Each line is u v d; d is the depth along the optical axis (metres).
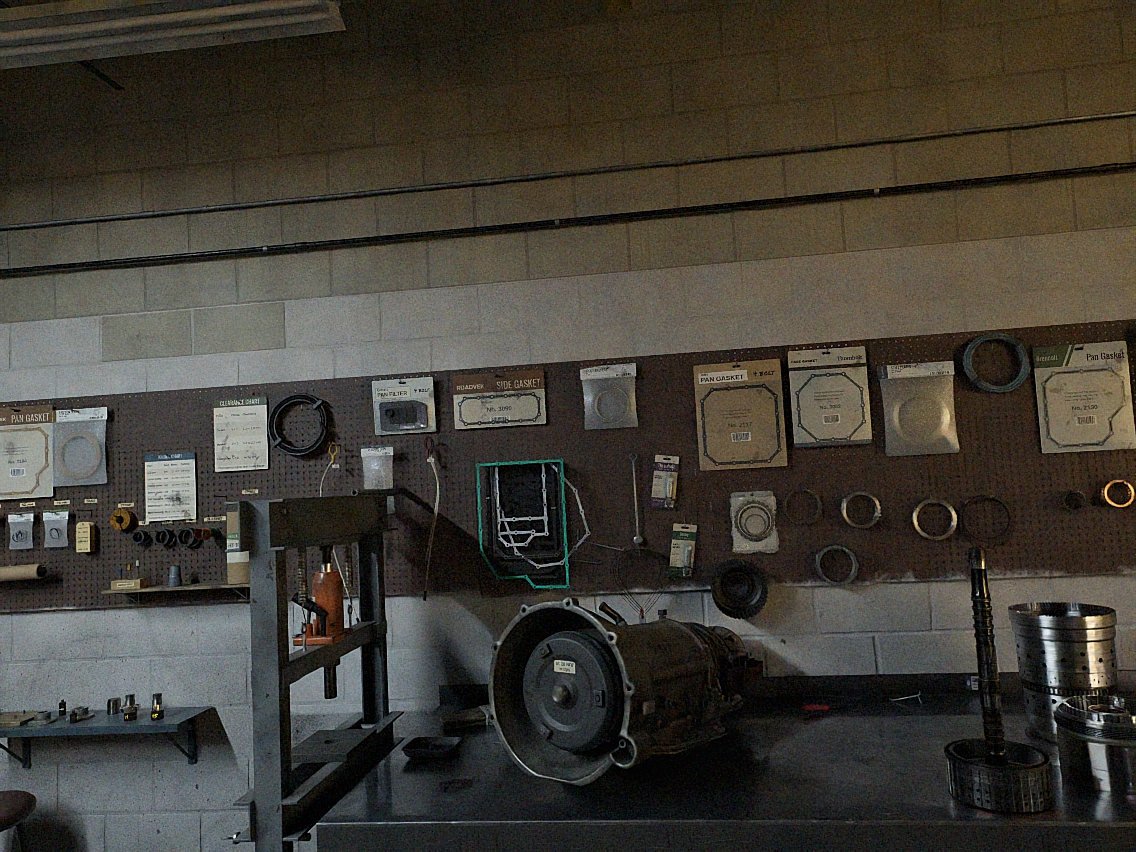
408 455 3.186
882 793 2.053
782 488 3.003
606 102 3.206
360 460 3.208
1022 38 3.027
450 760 2.478
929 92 3.056
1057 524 2.881
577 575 3.076
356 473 3.207
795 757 2.342
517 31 3.272
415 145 3.293
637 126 3.185
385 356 3.255
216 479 3.277
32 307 3.457
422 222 3.269
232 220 3.371
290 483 3.238
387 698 2.922
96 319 3.418
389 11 3.341
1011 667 2.899
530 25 3.263
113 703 3.214
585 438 3.104
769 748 2.429
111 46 2.573
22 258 3.476
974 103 3.034
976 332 2.953
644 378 3.090
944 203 3.025
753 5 3.157
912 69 3.068
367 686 2.925
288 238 3.335
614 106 3.201
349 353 3.274
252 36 2.535
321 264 3.312
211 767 3.238
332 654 2.510
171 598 3.269
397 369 3.245
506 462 3.021
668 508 3.024
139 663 3.302
